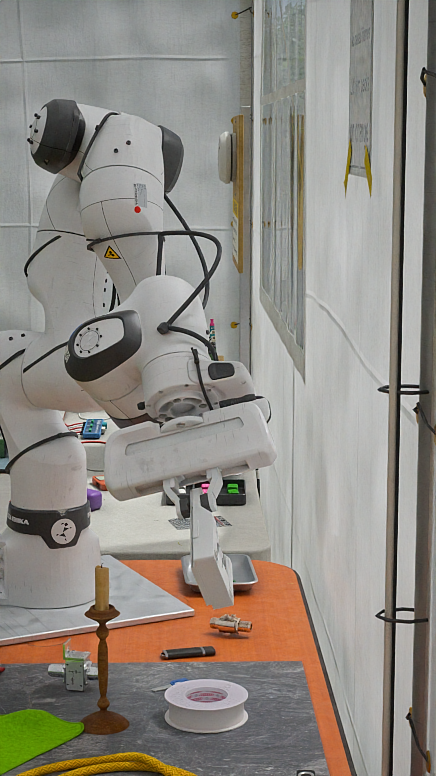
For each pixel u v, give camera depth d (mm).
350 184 1891
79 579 2154
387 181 1538
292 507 2847
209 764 1623
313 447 2425
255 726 1728
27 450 2116
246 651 1988
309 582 2506
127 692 1833
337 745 1681
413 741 1342
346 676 1939
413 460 1390
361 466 1770
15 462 2133
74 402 2073
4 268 4261
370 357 1678
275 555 3324
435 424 1251
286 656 1969
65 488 2127
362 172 1673
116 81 4185
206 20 4159
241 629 2038
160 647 2003
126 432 1748
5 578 2149
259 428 1715
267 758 1639
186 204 4245
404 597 1447
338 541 2038
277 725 1731
